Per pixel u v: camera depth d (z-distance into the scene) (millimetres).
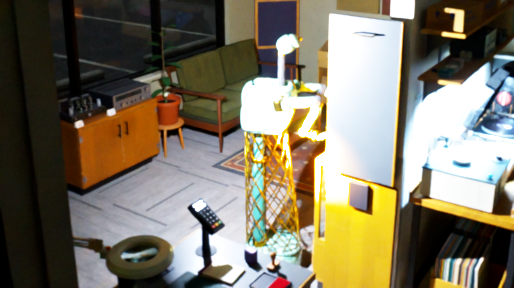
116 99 5140
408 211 3419
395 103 3084
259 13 7461
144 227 4517
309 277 2415
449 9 2966
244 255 2527
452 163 3241
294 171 5486
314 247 3696
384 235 3338
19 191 878
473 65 3330
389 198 3266
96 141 4945
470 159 3221
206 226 2502
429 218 3851
